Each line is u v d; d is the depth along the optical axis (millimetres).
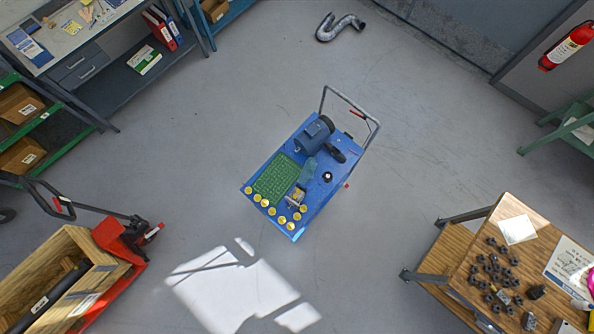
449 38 3037
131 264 2137
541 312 1477
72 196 2548
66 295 1721
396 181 2615
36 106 2174
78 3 2099
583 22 2022
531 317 1433
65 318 1881
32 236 2428
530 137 2775
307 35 3187
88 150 2700
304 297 2281
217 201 2541
